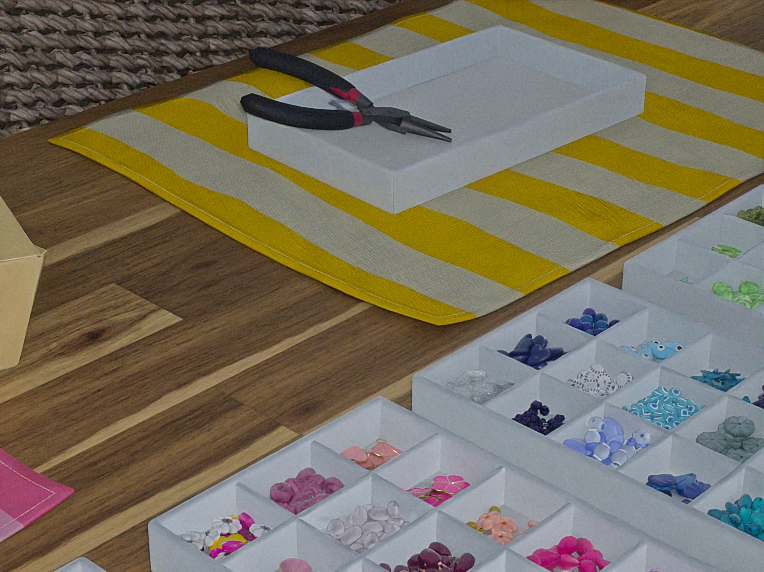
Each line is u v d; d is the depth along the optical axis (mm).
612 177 955
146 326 805
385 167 905
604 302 799
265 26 1171
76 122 1022
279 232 889
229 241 884
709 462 679
